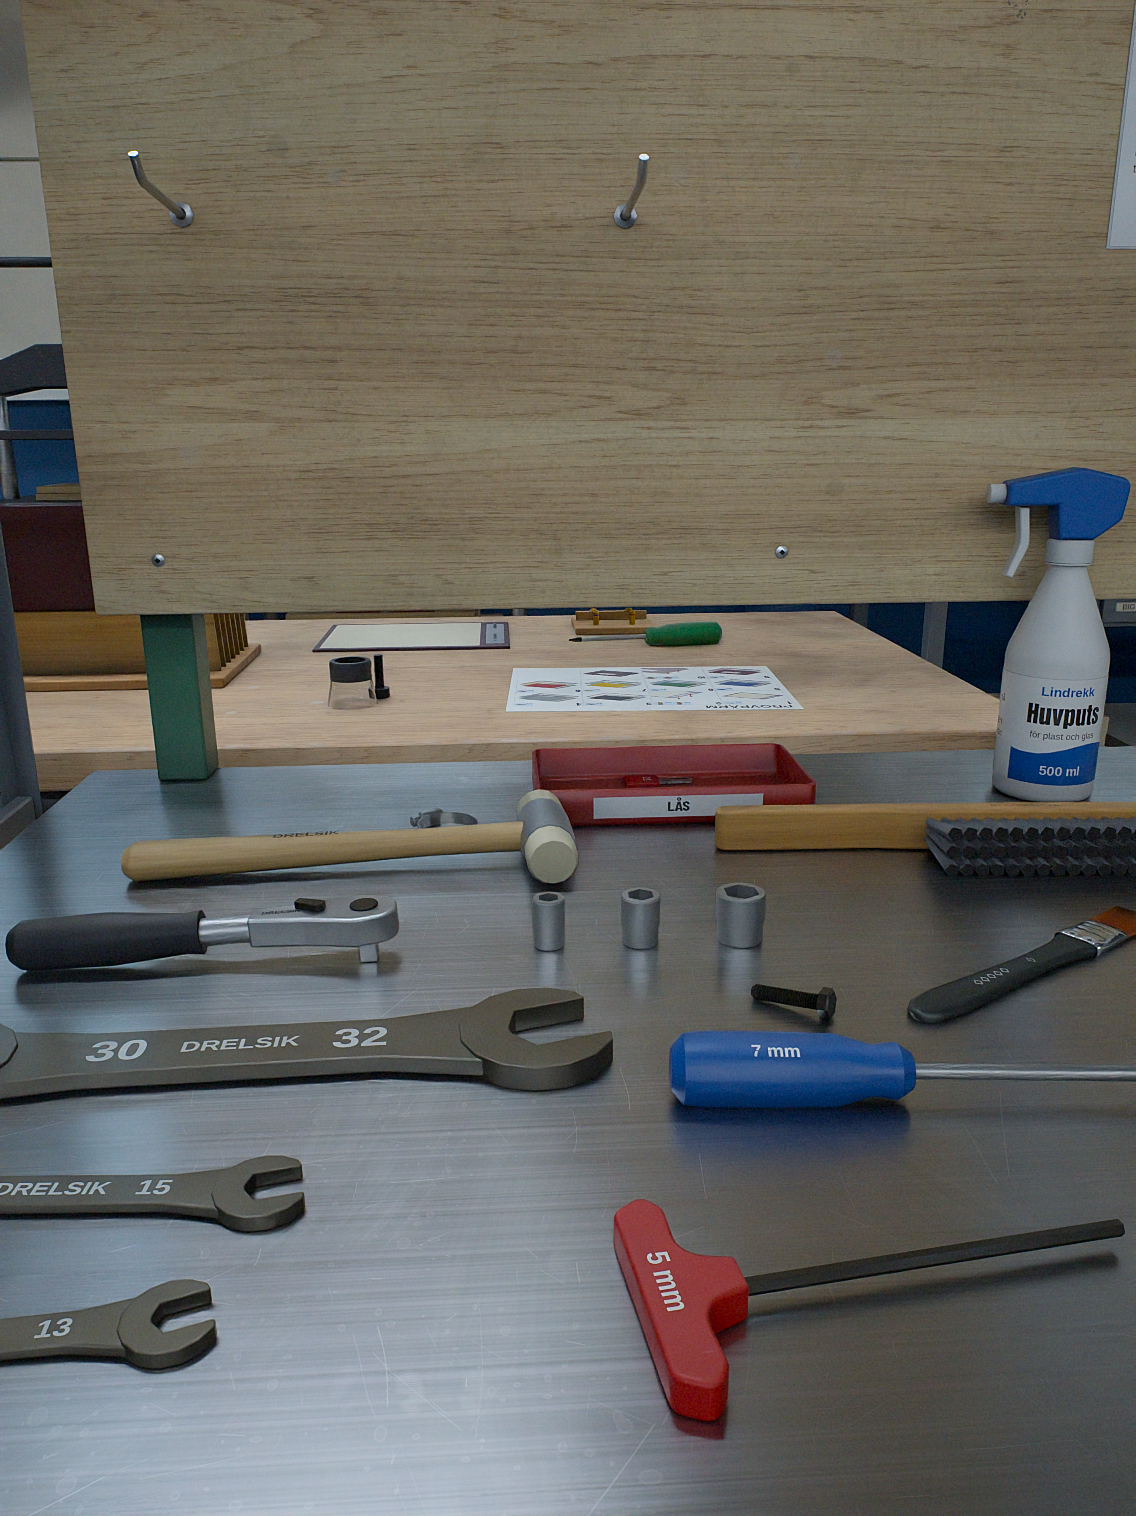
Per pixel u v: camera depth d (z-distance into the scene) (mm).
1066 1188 415
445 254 774
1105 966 585
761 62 753
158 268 766
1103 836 696
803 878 702
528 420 808
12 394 2993
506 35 739
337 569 830
